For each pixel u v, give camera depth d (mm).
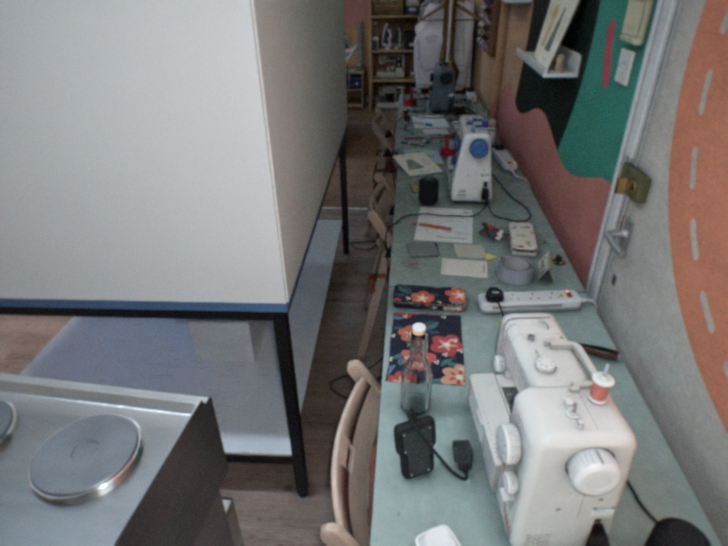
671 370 1111
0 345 2528
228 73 1021
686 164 1074
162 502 881
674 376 1098
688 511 907
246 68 1014
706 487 974
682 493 938
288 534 1652
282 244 1234
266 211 1178
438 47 3961
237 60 1007
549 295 1447
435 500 935
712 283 972
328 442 1971
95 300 1352
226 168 1128
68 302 1361
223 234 1217
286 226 1277
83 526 813
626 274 1348
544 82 2201
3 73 1048
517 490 783
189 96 1050
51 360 2072
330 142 2122
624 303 1356
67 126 1099
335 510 927
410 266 1670
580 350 845
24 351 2484
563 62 1766
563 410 740
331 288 2923
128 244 1247
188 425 956
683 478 965
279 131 1185
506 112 3032
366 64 6605
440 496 942
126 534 781
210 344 1998
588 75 1664
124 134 1101
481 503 928
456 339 1333
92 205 1197
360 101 6762
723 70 956
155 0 960
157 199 1178
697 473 1004
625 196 1354
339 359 2389
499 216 1991
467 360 1266
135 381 1956
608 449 706
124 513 832
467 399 1121
